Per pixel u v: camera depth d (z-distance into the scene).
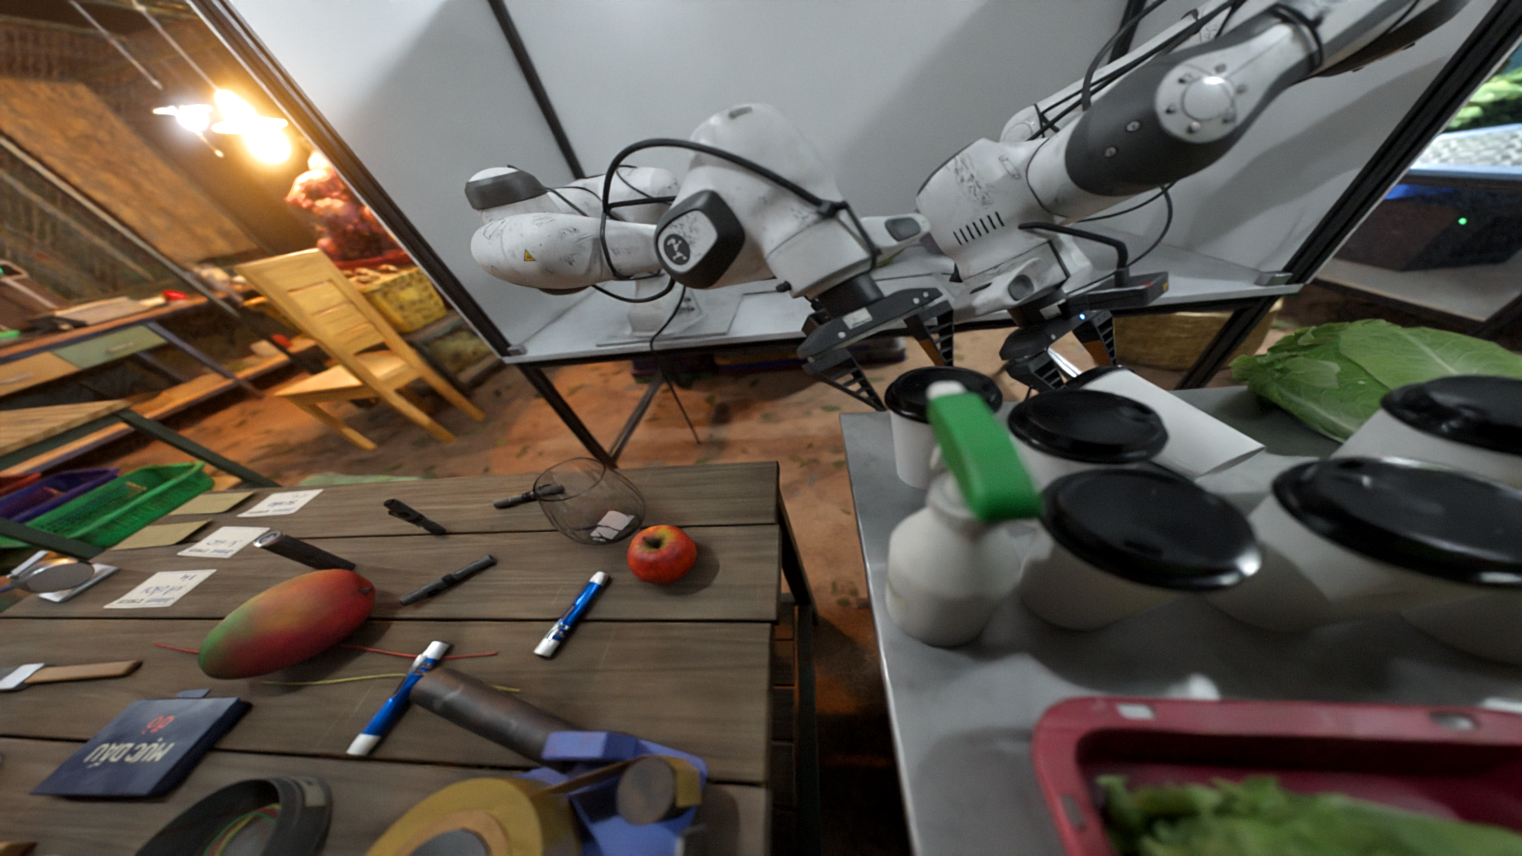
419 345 2.132
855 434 0.513
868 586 0.343
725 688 0.322
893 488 0.427
